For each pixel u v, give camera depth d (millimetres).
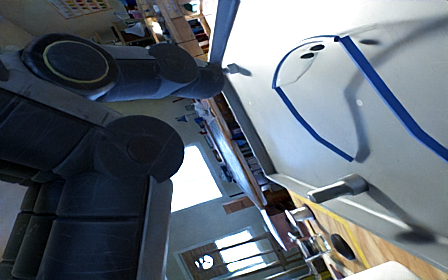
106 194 58
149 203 62
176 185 4480
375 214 324
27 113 53
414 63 181
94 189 58
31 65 81
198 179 4530
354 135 291
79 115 59
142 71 107
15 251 94
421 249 237
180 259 4389
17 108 52
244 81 601
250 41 447
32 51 82
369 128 261
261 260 4582
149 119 70
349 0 208
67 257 53
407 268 384
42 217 78
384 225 294
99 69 91
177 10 2083
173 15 2077
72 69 85
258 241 4482
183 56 125
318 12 249
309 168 475
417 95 191
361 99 251
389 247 404
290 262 4220
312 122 374
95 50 93
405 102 204
